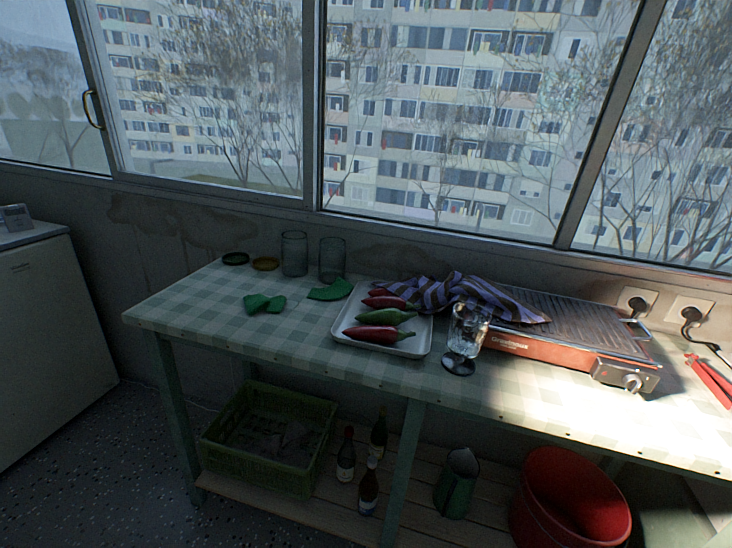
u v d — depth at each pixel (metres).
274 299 0.880
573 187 0.900
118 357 1.676
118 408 1.552
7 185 1.353
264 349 0.725
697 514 0.843
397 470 0.831
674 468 0.634
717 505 0.805
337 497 1.131
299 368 0.719
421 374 0.696
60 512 1.157
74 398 1.426
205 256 1.248
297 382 1.418
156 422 1.504
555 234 0.964
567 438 0.668
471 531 1.073
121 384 1.679
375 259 1.073
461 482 1.024
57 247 1.251
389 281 1.068
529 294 0.890
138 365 1.662
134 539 1.106
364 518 1.080
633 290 0.904
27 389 1.244
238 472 1.132
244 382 1.331
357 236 1.054
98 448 1.373
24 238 1.148
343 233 1.062
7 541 1.072
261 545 1.122
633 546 1.018
